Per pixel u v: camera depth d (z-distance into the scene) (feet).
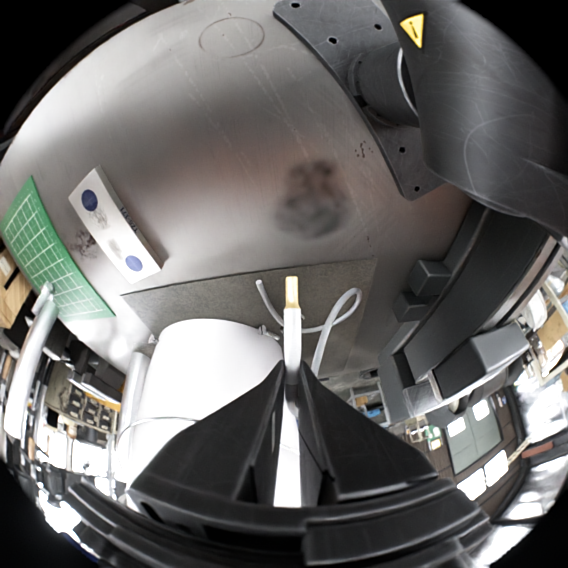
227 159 0.428
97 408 2.129
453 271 0.691
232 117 0.351
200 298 0.761
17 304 0.512
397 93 0.194
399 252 0.706
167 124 0.324
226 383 0.665
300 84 0.306
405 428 17.057
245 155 0.428
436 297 0.784
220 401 0.608
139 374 0.973
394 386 1.068
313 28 0.172
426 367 0.894
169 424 0.506
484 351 0.529
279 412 0.234
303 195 0.526
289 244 0.641
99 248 0.520
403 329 1.065
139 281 0.662
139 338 0.938
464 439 15.113
